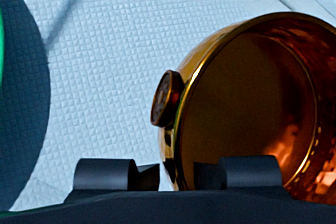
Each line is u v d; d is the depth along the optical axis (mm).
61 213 90
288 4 357
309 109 247
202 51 183
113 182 129
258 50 229
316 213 89
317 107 248
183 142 223
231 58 224
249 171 129
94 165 133
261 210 89
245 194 88
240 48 225
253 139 237
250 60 229
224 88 226
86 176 130
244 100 231
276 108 239
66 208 90
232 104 229
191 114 222
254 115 235
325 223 89
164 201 89
